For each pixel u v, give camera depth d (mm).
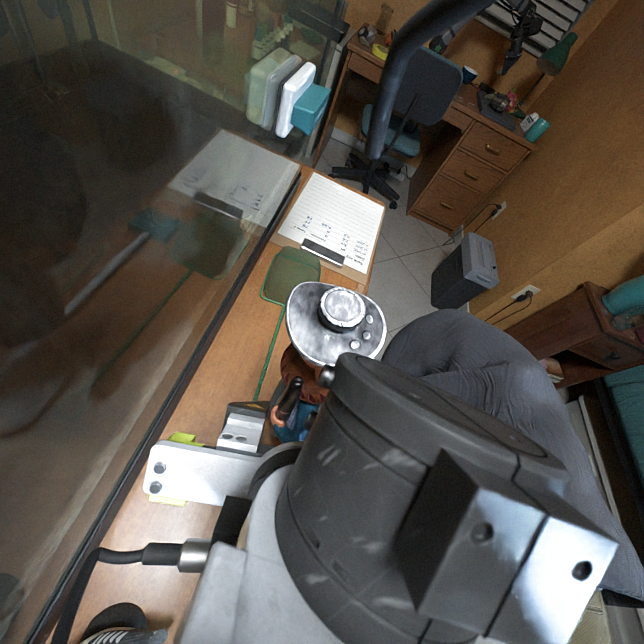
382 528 52
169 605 299
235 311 496
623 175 1163
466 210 2101
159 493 152
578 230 1261
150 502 335
